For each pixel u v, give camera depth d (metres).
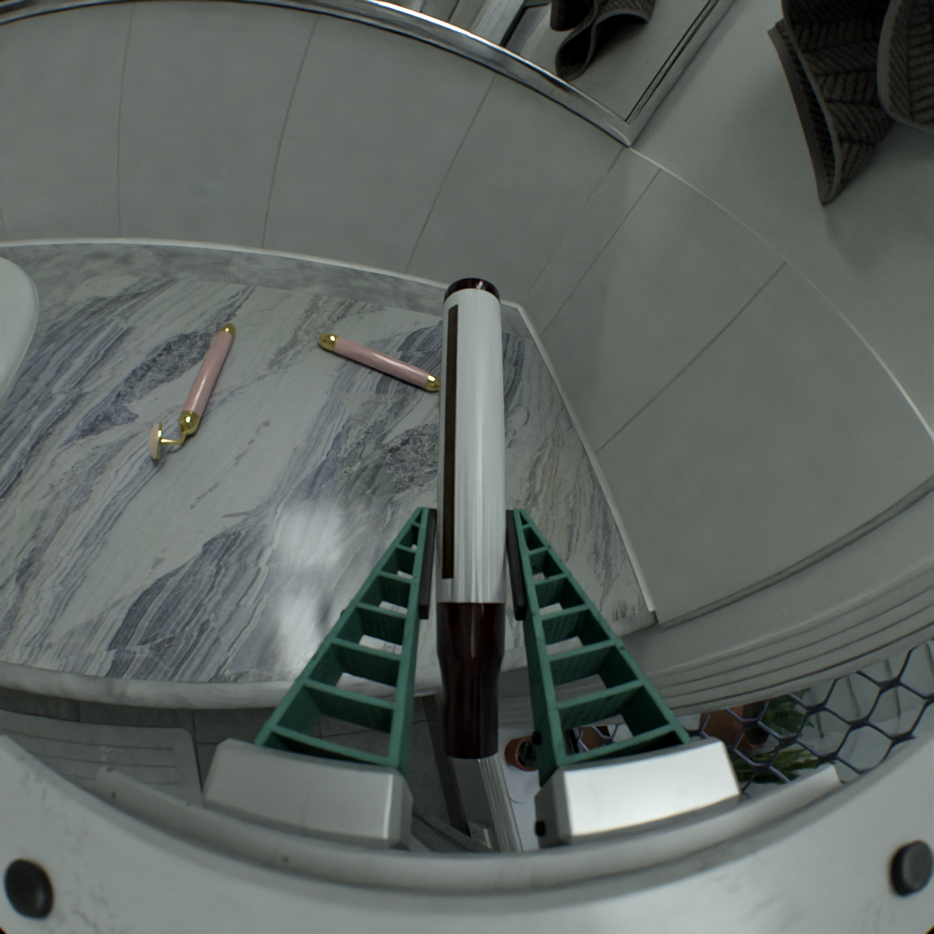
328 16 0.207
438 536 0.094
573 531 0.369
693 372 0.331
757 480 0.270
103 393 0.234
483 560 0.087
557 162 0.401
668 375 0.357
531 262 0.533
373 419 0.343
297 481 0.278
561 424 0.460
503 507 0.096
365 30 0.230
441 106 0.322
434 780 0.771
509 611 0.291
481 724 0.074
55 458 0.190
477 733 0.072
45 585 0.149
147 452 0.232
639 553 0.379
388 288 0.479
